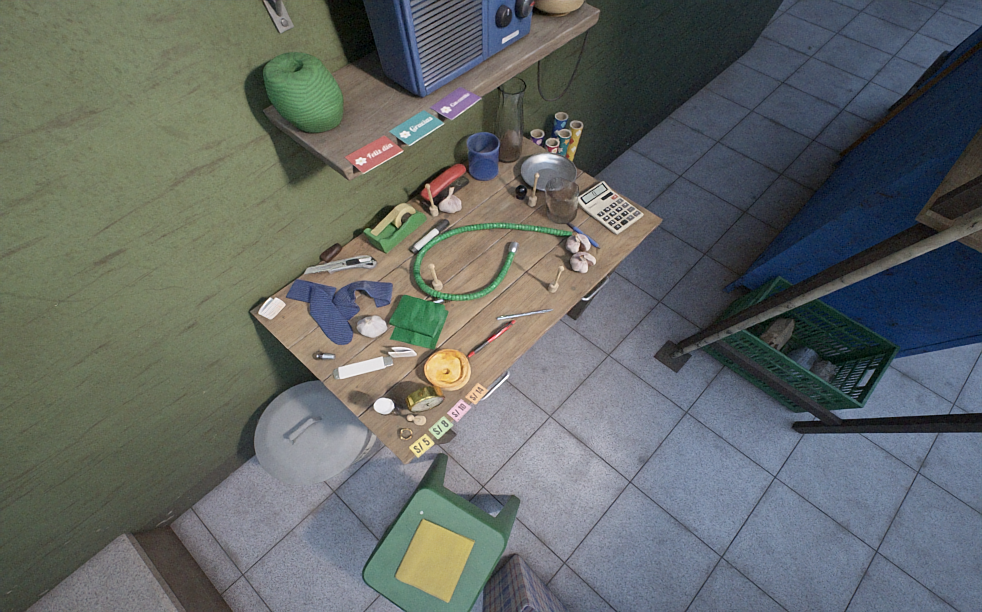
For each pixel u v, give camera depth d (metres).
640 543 1.249
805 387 1.278
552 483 1.321
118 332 0.616
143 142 0.457
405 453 0.675
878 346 1.288
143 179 0.485
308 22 0.492
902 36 2.394
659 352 1.516
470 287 0.814
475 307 0.794
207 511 1.279
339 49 0.545
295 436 0.980
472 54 0.540
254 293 0.774
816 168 1.932
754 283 1.496
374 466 1.340
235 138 0.530
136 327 0.633
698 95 2.154
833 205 1.265
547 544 1.246
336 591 1.190
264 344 0.923
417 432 0.690
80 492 0.828
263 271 0.748
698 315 1.589
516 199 0.913
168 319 0.668
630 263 1.692
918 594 1.196
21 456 0.652
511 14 0.516
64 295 0.517
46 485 0.742
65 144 0.409
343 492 1.305
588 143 1.513
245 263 0.702
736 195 1.856
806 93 2.167
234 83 0.481
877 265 0.702
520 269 0.833
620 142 1.802
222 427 1.059
